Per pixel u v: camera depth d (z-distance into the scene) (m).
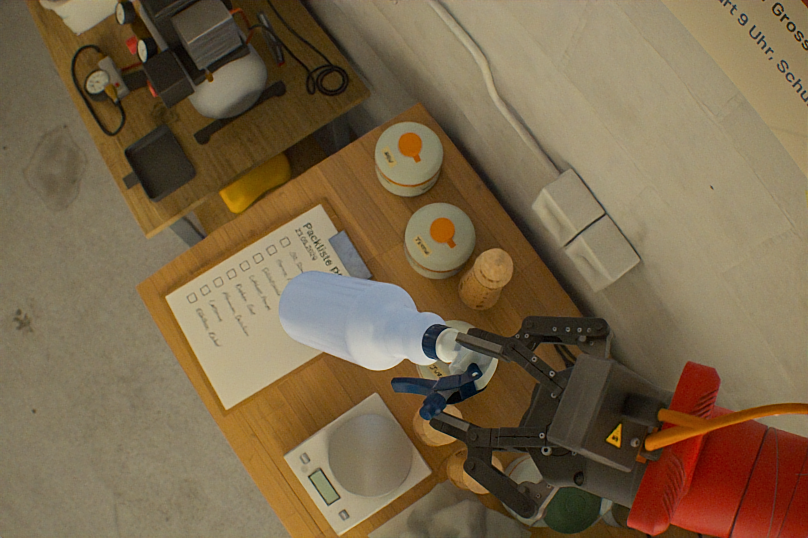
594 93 0.695
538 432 0.400
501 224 1.089
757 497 0.306
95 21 1.392
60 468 1.703
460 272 1.069
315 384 1.021
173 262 1.057
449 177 1.105
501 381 1.031
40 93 1.968
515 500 0.396
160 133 1.339
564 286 1.121
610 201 0.806
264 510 1.705
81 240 1.858
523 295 1.064
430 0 0.872
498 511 0.984
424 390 0.462
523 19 0.727
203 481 1.716
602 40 0.622
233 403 1.005
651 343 0.935
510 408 1.022
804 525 0.289
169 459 1.725
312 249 1.065
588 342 0.419
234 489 1.715
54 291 1.820
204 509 1.698
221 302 1.041
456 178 1.105
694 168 0.613
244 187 1.700
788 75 0.430
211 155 1.335
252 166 1.339
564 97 0.756
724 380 0.794
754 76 0.464
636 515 0.302
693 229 0.675
